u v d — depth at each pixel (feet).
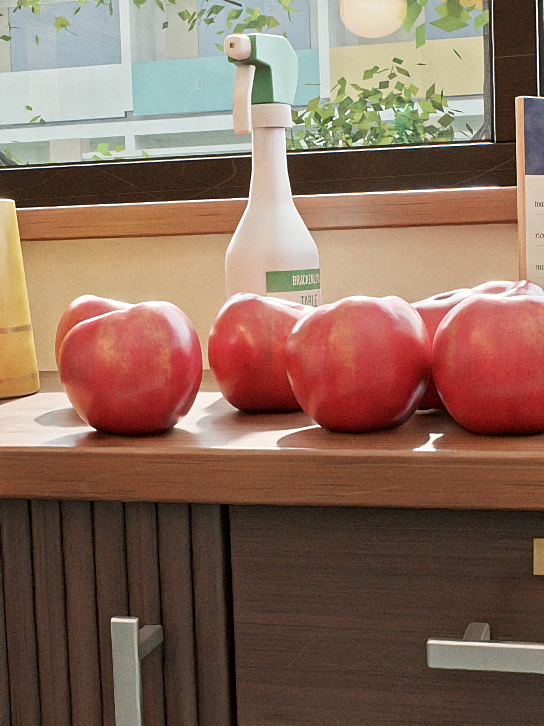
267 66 3.184
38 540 2.564
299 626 2.431
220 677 2.488
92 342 2.488
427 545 2.350
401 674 2.386
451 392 2.372
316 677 2.432
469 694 2.355
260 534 2.435
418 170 4.001
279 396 2.768
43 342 4.041
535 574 2.296
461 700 2.360
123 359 2.469
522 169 3.131
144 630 2.482
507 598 2.319
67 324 2.947
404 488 2.277
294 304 2.896
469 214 3.548
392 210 3.605
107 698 2.557
